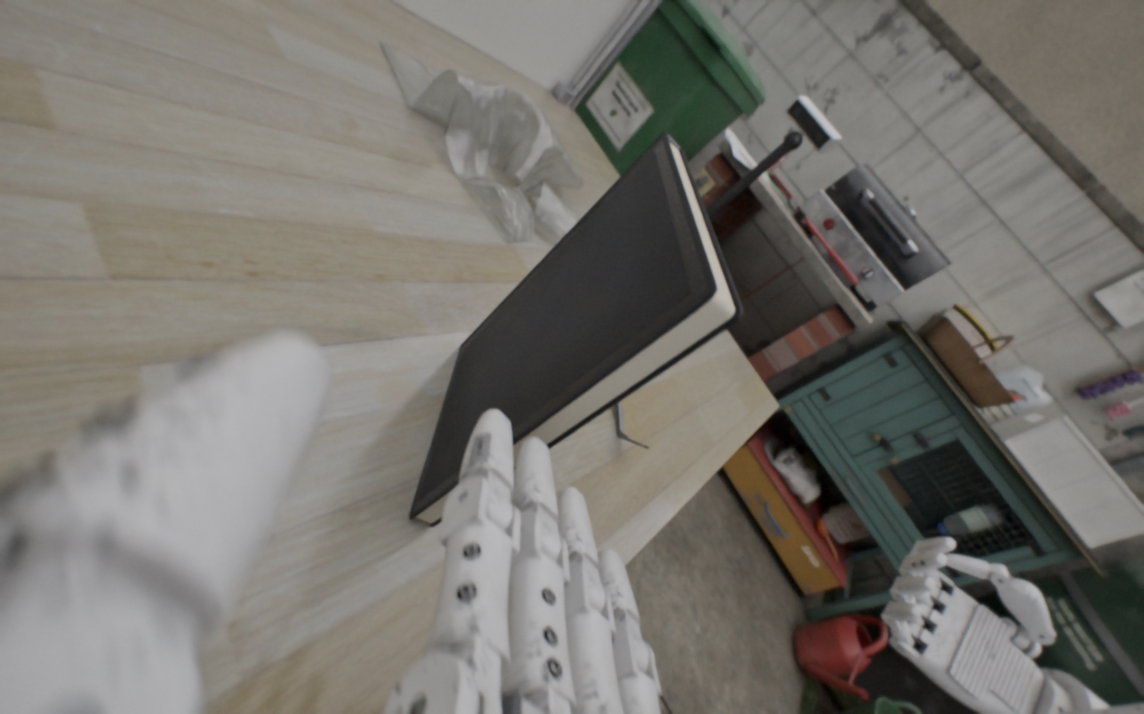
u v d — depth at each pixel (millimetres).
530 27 786
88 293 215
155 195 262
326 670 199
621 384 176
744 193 1899
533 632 94
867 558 2186
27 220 215
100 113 267
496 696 72
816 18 1999
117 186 251
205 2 380
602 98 1893
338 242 335
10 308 194
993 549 1667
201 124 310
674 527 1641
